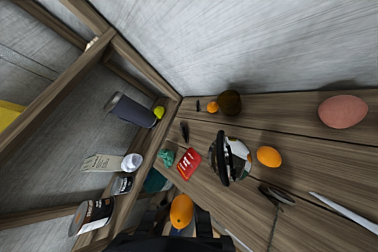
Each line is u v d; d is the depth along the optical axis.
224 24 0.218
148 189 0.630
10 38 0.336
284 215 0.202
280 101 0.304
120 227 0.402
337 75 0.228
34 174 0.398
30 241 0.406
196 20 0.230
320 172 0.203
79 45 0.431
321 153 0.214
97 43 0.296
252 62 0.272
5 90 0.338
